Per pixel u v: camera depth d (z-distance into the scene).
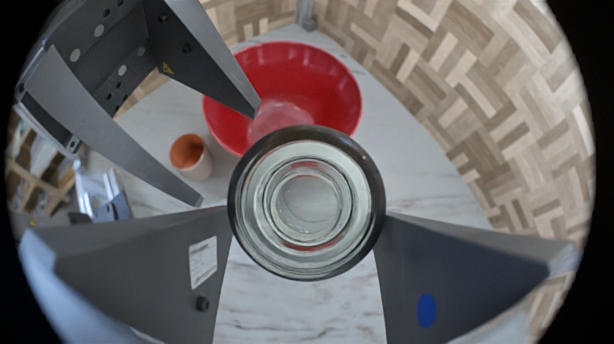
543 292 0.211
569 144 0.164
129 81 0.091
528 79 0.218
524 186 0.327
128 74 0.087
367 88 0.594
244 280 0.397
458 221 0.475
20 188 0.614
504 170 0.375
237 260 0.399
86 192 0.374
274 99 0.533
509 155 0.346
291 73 0.494
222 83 0.101
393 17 0.423
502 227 0.434
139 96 0.513
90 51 0.053
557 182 0.220
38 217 0.134
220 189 0.459
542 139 0.239
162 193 0.442
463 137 0.456
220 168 0.476
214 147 0.492
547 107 0.199
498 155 0.377
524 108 0.259
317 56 0.444
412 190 0.495
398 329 0.058
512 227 0.396
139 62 0.091
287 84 0.515
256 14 0.562
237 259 0.399
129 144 0.064
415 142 0.544
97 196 0.413
